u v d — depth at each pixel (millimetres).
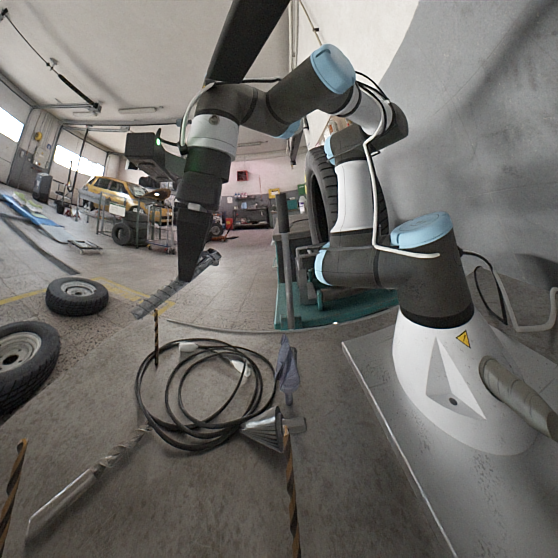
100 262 1195
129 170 8519
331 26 1378
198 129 218
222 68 197
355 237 189
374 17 783
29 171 3658
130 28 2826
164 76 3777
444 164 359
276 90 265
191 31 2963
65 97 4439
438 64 424
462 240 184
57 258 837
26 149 3877
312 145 2637
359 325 103
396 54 656
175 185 7272
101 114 5168
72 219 2745
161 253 2272
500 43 191
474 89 277
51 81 3833
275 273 1546
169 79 3857
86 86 4000
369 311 181
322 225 705
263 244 3317
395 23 632
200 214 136
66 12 2432
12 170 2992
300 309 270
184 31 2954
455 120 343
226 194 7329
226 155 207
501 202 128
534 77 111
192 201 137
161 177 212
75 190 5372
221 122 224
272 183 7356
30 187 3412
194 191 144
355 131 328
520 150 121
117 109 4870
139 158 156
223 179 190
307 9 1975
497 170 163
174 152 8069
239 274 1597
